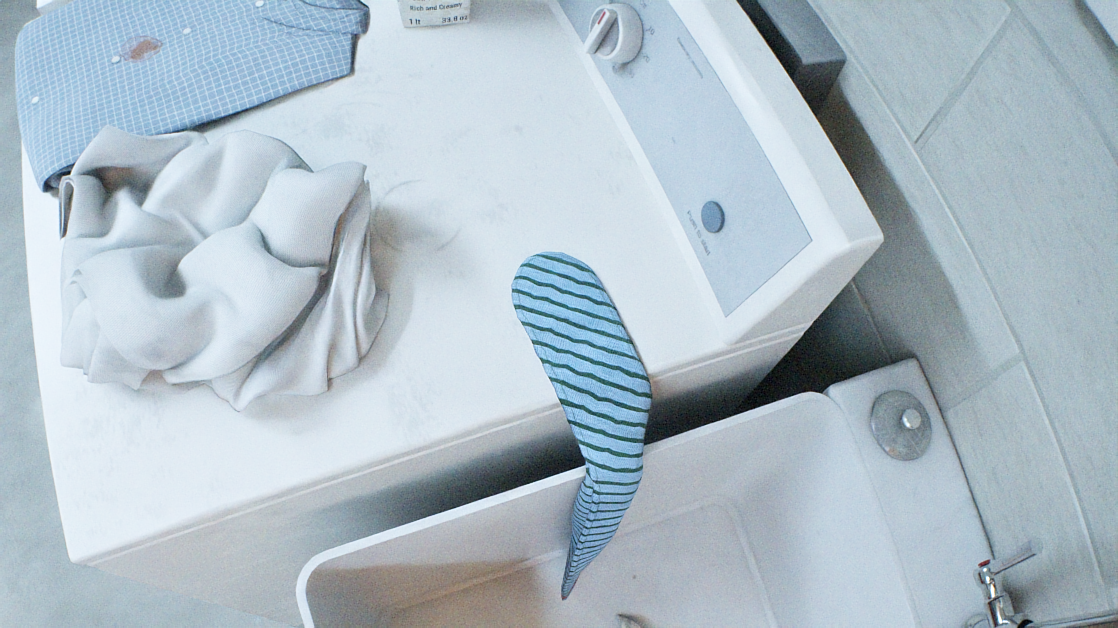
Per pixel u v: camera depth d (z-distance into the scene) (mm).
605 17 634
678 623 977
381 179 716
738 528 1001
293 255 638
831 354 906
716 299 666
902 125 618
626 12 636
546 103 734
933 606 671
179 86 730
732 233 624
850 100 676
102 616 1536
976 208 564
